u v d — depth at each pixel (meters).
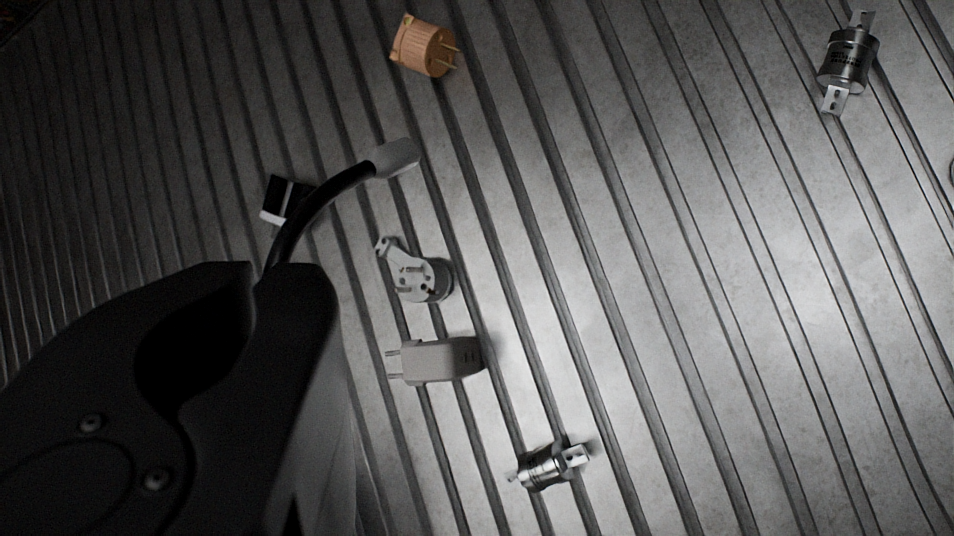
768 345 0.380
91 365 0.126
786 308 0.387
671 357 0.407
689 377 0.413
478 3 0.483
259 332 0.140
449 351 0.430
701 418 0.398
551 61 0.453
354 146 0.536
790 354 0.374
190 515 0.096
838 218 0.364
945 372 0.345
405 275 0.475
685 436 0.401
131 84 0.693
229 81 0.612
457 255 0.498
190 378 0.158
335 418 0.152
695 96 0.417
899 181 0.349
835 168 0.365
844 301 0.371
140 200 0.674
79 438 0.108
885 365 0.349
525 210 0.472
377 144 0.526
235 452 0.108
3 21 0.797
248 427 0.114
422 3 0.508
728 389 0.390
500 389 0.473
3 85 0.834
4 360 0.815
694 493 0.397
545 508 0.446
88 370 0.125
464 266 0.495
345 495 0.168
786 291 0.377
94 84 0.731
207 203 0.621
